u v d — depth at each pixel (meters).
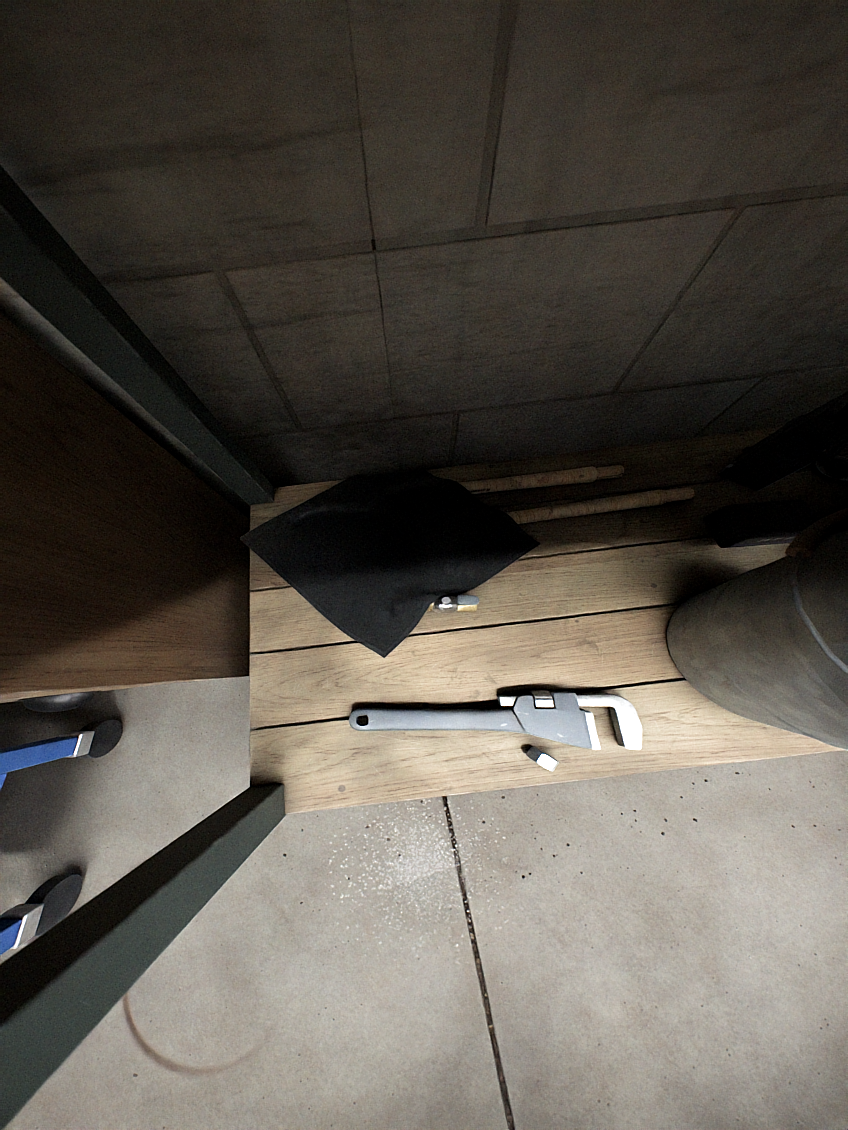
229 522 0.689
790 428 0.472
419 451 0.660
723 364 0.531
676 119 0.273
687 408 0.623
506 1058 0.425
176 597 0.485
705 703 0.432
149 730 0.609
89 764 0.591
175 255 0.322
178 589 0.493
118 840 0.543
